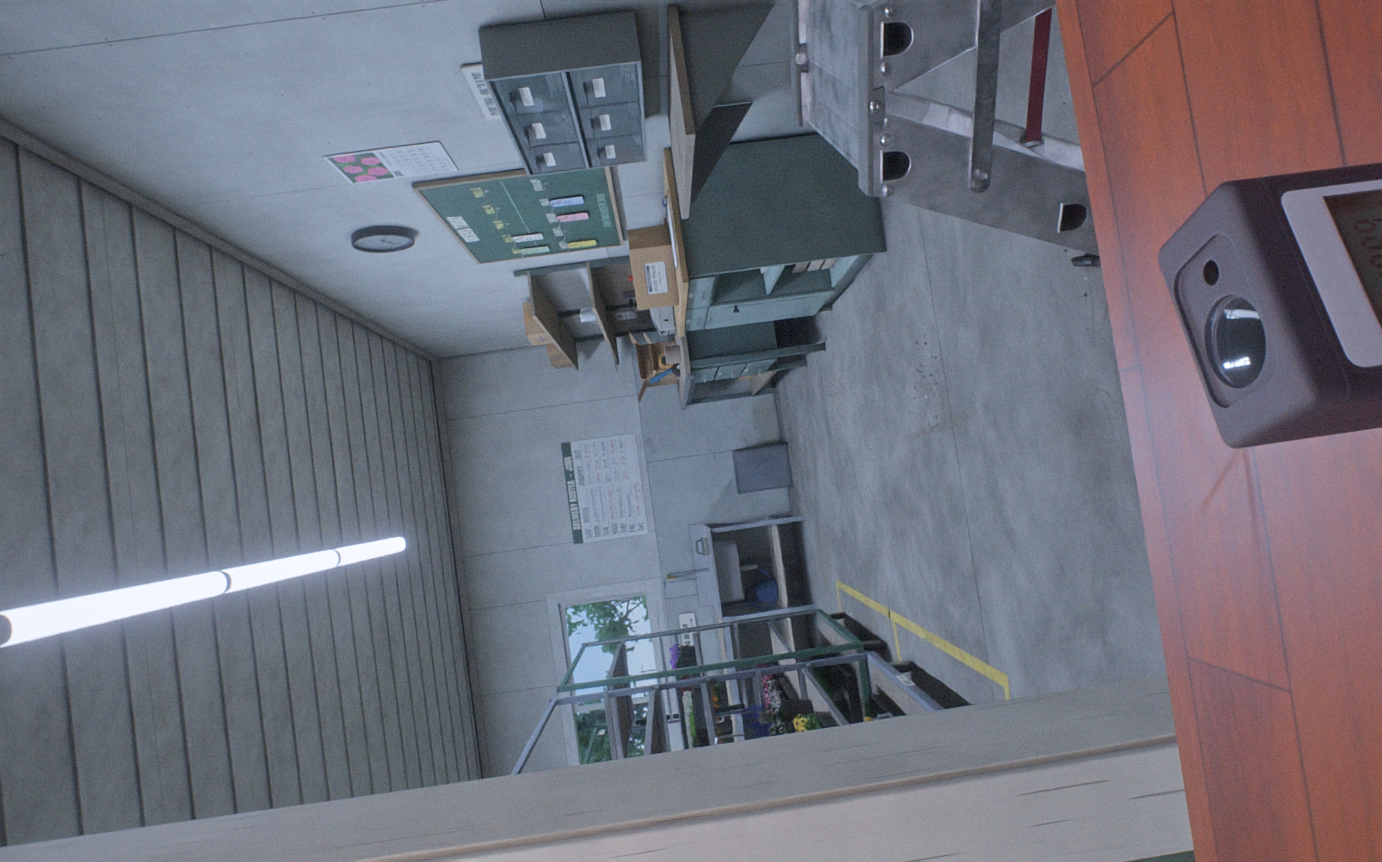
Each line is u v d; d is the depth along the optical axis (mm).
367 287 5166
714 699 7375
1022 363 2485
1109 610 2161
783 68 3088
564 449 7786
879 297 3915
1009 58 2293
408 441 6809
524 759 3309
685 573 7691
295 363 4839
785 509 7819
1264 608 351
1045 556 2504
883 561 4532
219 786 3494
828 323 5103
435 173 3583
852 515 5166
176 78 2586
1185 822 650
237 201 3587
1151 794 651
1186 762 424
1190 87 353
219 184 3392
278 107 2853
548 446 7790
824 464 5861
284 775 4048
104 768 2836
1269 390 155
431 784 6183
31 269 2798
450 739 6809
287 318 4811
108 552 3011
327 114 2951
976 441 2942
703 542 7075
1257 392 158
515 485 7759
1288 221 157
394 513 6221
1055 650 2519
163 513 3354
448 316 6220
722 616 7081
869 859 642
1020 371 2507
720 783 702
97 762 2807
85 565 2883
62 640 2719
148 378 3380
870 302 4084
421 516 6882
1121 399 1973
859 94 977
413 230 4269
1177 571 411
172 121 2841
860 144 1003
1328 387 146
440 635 6932
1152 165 387
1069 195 1039
